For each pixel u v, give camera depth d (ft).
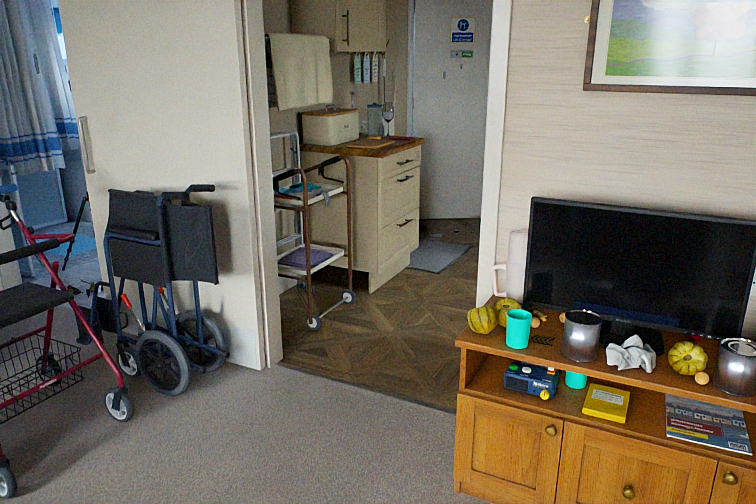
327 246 12.394
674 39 5.664
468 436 6.353
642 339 5.952
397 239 12.583
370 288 12.207
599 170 6.328
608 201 6.377
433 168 17.075
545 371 6.225
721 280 5.444
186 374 8.261
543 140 6.498
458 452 6.471
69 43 9.089
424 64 16.154
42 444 7.558
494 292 6.833
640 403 6.024
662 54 5.743
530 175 6.671
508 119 6.604
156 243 7.984
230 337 9.329
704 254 5.440
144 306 9.278
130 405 7.844
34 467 7.143
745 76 5.495
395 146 11.716
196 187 8.020
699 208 6.002
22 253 6.532
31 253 6.627
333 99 13.058
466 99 16.509
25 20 12.323
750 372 4.977
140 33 8.402
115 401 7.863
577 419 5.798
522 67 6.380
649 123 5.986
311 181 12.111
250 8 7.776
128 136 9.087
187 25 7.995
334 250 11.526
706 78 5.637
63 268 13.426
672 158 5.983
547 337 6.077
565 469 5.940
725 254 5.362
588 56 6.007
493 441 6.260
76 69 9.181
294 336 10.409
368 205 11.667
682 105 5.811
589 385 6.346
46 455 7.354
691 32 5.587
